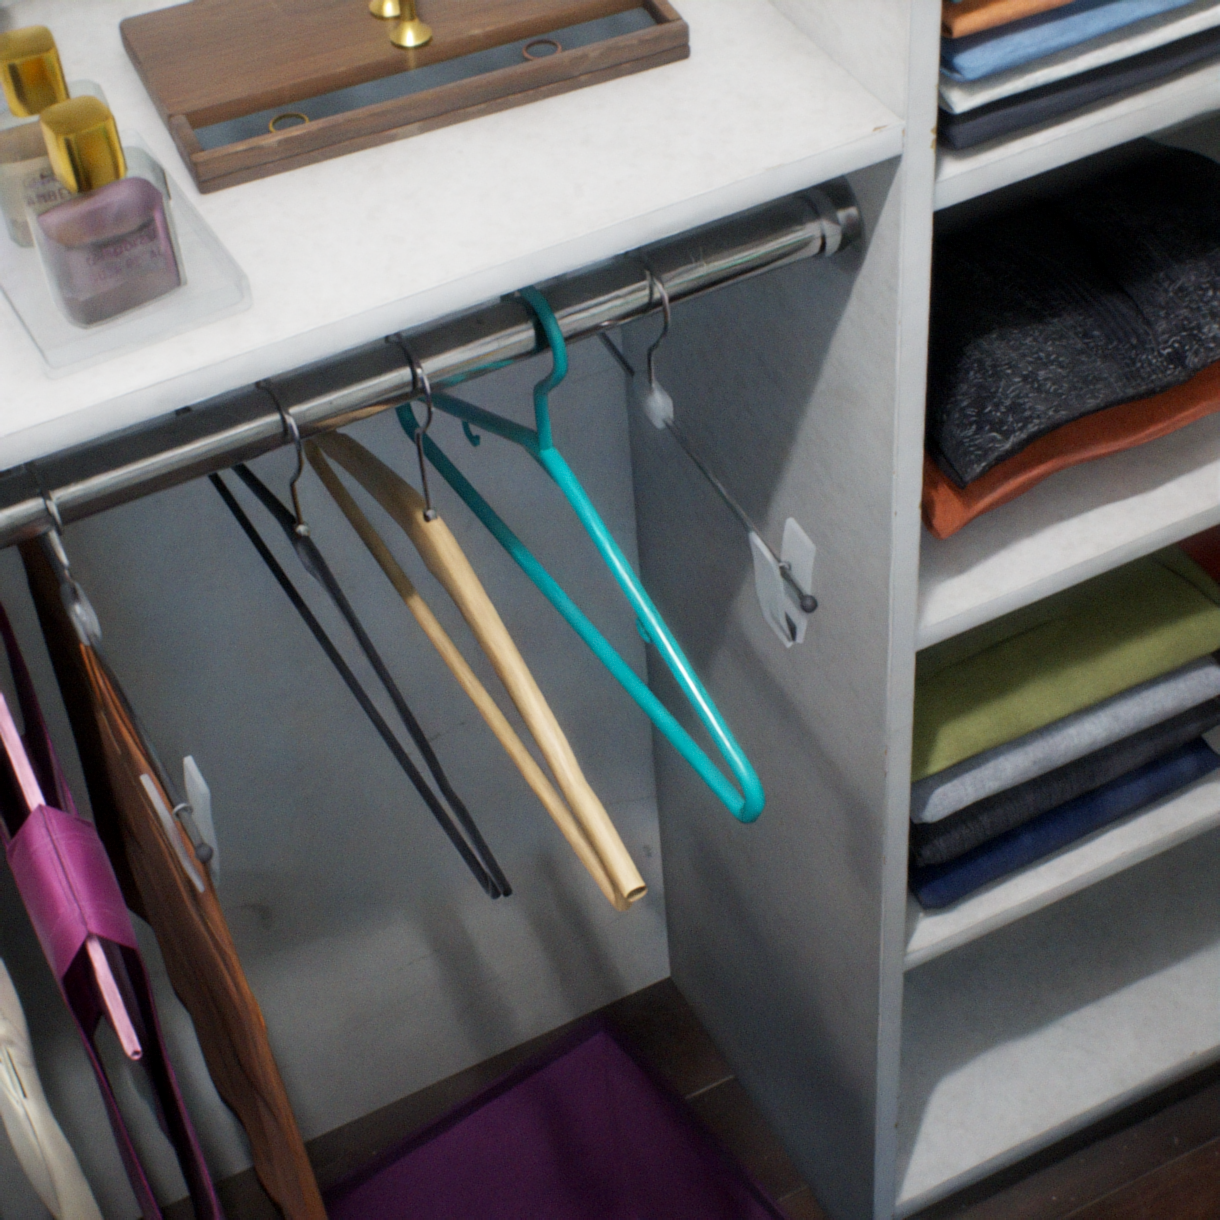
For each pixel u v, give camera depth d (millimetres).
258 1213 2003
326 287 1080
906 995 2000
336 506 1614
